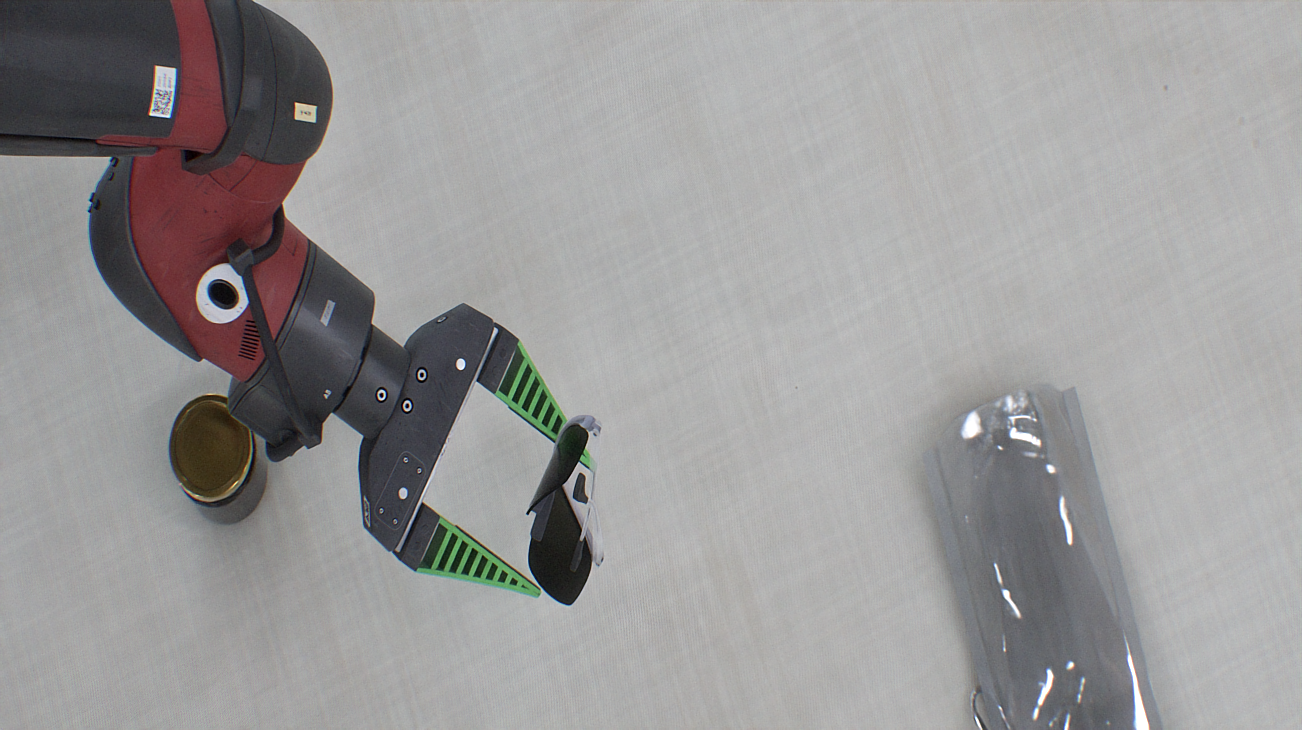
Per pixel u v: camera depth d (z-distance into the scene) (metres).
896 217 2.214
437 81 2.228
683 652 2.164
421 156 2.219
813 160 2.220
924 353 2.199
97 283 2.203
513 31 2.234
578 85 2.228
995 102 2.228
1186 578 2.175
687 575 2.173
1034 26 2.237
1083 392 2.195
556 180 2.217
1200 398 2.195
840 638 2.166
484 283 2.204
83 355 2.194
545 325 2.200
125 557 2.172
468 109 2.225
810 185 2.217
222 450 2.099
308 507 2.178
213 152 1.853
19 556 2.171
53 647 2.162
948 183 2.218
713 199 2.215
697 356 2.197
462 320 2.030
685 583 2.172
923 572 2.174
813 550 2.176
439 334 2.025
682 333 2.200
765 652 2.164
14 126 1.752
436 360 2.024
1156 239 2.213
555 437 2.064
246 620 2.165
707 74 2.230
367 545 2.174
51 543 2.173
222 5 1.848
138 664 2.160
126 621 2.165
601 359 2.196
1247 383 2.197
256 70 1.843
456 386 2.029
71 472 2.181
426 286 2.204
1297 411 2.194
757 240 2.211
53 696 2.156
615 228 2.211
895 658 2.164
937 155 2.222
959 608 2.170
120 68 1.782
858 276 2.207
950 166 2.220
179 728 2.153
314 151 1.906
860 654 2.165
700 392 2.193
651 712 2.157
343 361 1.985
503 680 2.160
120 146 1.813
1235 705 2.161
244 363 1.980
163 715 2.155
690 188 2.216
